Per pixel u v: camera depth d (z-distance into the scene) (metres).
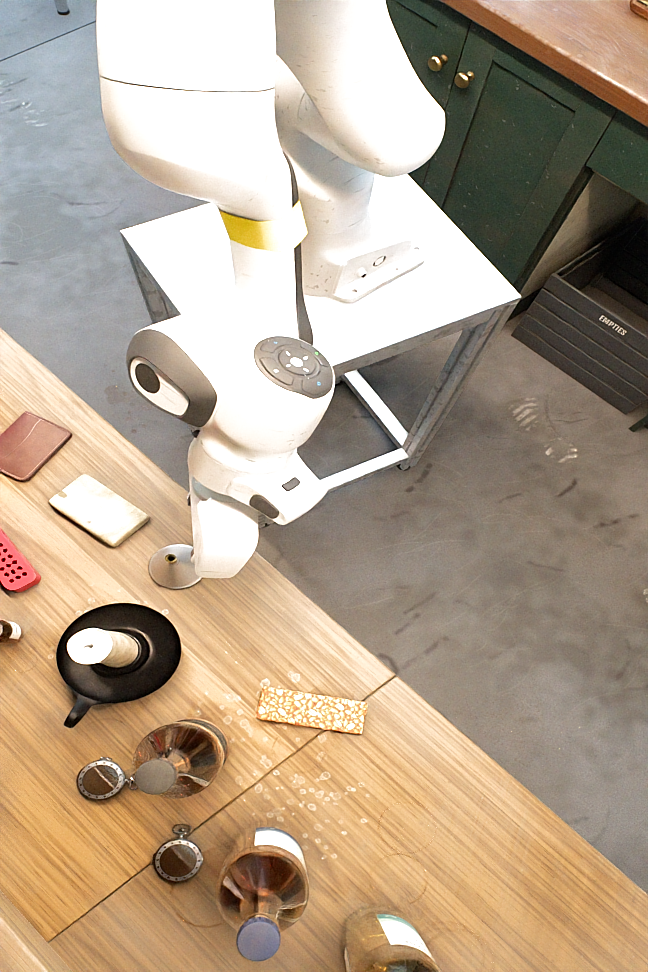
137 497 0.955
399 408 2.040
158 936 0.773
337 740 0.855
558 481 1.980
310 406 0.588
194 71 0.443
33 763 0.830
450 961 0.778
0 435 0.972
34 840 0.801
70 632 0.850
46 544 0.925
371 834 0.819
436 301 1.090
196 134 0.470
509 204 1.689
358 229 0.974
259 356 0.573
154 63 0.440
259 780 0.836
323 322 1.067
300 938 0.779
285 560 1.861
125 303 2.126
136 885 0.790
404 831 0.822
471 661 1.789
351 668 0.886
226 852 0.806
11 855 0.795
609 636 1.829
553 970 0.779
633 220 1.974
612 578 1.885
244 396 0.585
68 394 1.006
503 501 1.951
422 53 1.530
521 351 2.130
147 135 0.473
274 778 0.836
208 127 0.468
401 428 1.866
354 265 1.034
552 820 0.834
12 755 0.832
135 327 2.097
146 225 1.117
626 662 1.806
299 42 0.648
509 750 1.716
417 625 1.816
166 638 0.858
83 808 0.815
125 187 2.286
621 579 1.886
